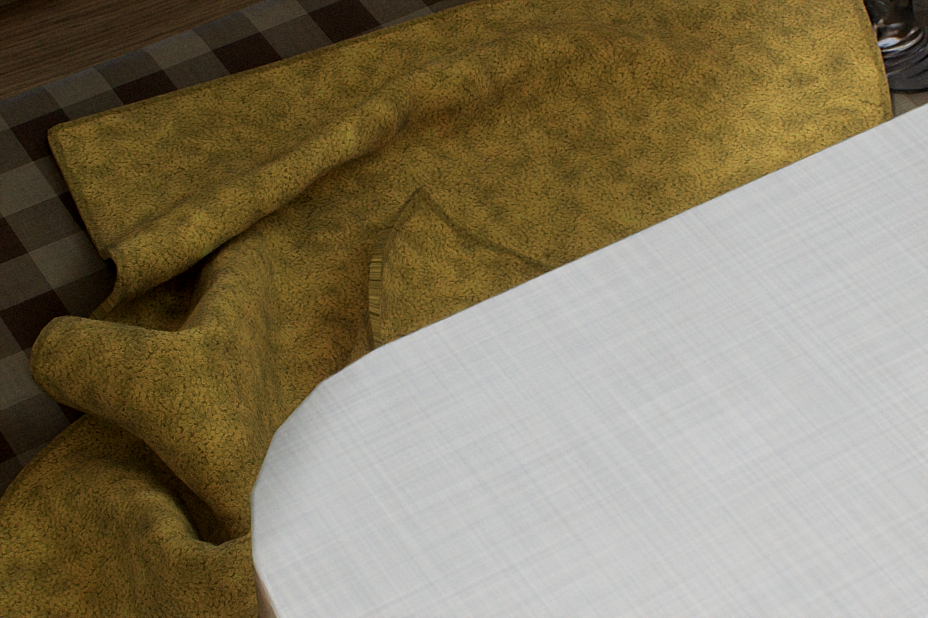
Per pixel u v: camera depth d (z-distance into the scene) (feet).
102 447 2.904
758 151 3.238
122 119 3.292
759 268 1.793
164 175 3.219
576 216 3.161
